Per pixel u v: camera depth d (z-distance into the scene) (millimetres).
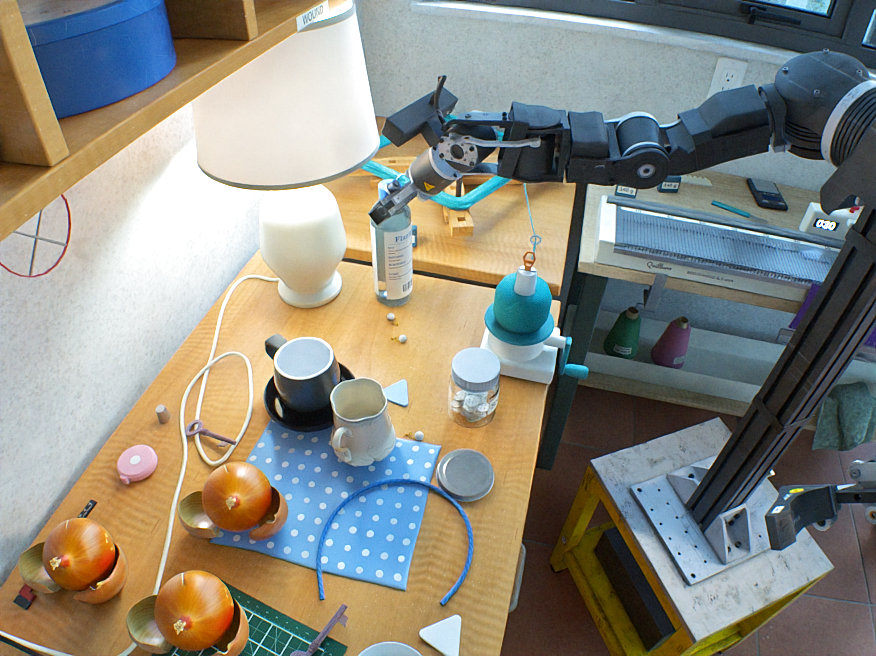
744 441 808
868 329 624
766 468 822
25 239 581
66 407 687
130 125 384
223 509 609
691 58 1238
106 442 742
